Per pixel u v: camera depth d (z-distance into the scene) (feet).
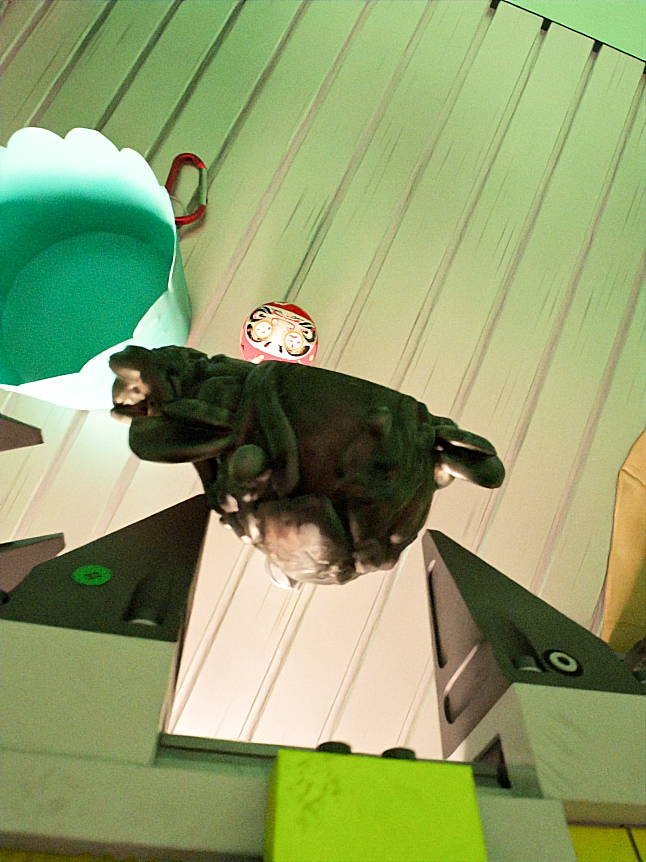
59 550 0.497
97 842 0.240
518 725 0.334
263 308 1.525
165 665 0.310
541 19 1.909
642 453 1.642
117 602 0.352
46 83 1.755
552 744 0.321
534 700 0.341
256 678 1.479
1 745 0.262
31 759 0.257
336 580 0.436
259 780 0.272
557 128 1.832
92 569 0.377
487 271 1.724
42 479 1.543
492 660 0.384
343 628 1.515
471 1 1.905
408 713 1.488
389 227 1.775
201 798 0.260
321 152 1.765
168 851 0.246
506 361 1.676
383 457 0.406
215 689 1.469
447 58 1.856
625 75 1.888
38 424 1.564
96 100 1.754
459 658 0.430
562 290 1.728
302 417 0.411
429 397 1.642
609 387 1.684
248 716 1.465
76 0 1.817
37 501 1.565
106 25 1.806
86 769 0.259
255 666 1.485
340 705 1.516
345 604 1.526
